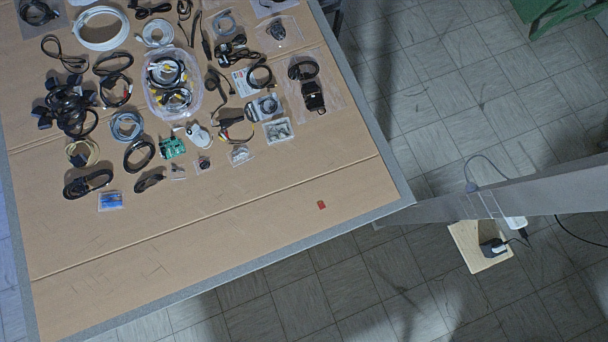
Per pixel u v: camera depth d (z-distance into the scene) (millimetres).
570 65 2147
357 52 2149
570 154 1984
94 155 1173
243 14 1340
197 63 1277
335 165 1176
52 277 1062
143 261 1079
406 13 2235
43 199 1128
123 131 1198
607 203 497
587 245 1842
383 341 1697
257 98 1241
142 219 1115
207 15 1336
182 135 1198
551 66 2143
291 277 1773
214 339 1688
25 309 1042
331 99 1245
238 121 1201
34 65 1264
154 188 1144
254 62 1282
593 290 1779
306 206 1136
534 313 1743
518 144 1996
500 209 747
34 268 1069
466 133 2010
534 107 2063
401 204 1149
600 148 1997
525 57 2158
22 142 1181
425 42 2177
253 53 1288
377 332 1708
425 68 2125
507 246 932
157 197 1136
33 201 1126
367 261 1801
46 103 1179
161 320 1707
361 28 2198
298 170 1170
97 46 1267
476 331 1716
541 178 601
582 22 2237
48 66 1264
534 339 1710
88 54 1280
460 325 1722
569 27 2225
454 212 950
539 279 1790
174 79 1214
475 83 2102
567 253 1828
